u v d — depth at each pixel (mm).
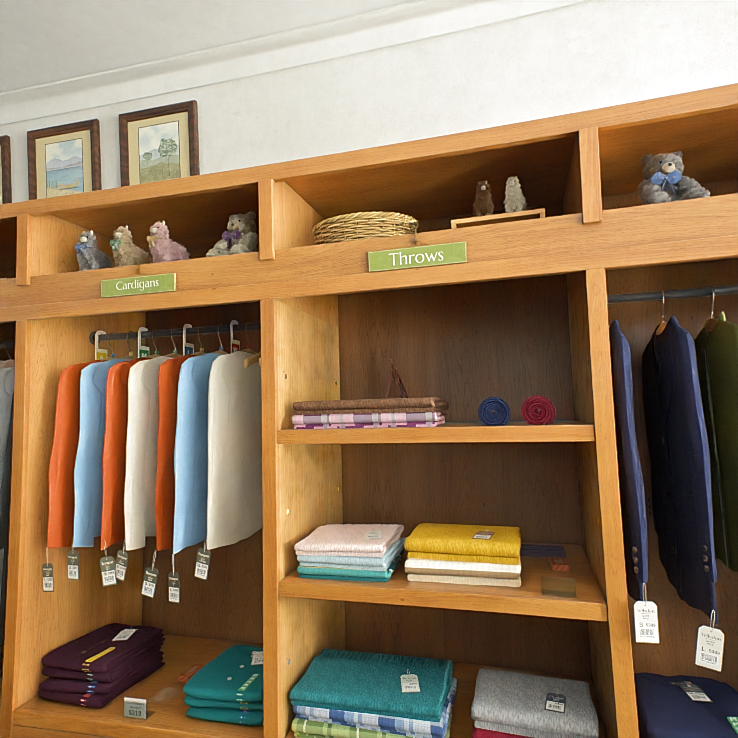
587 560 1680
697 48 2096
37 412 1869
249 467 1882
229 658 1810
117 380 1834
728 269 1810
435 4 2316
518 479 1941
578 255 1376
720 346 1453
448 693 1567
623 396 1380
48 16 2369
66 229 2027
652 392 1658
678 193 1460
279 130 2559
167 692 1809
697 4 2108
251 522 1881
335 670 1646
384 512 2065
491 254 1448
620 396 1387
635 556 1310
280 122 2561
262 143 2579
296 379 1738
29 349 1848
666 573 1798
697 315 1825
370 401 1540
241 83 2632
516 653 1905
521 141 1449
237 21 2405
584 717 1378
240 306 2294
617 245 1365
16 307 1858
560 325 1939
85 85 2810
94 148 2797
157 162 2713
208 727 1600
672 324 1483
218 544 1683
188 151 2668
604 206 1927
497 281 2010
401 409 1523
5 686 1758
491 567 1445
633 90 2146
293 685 1616
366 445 2102
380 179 1728
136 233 2178
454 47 2355
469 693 1745
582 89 2198
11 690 1751
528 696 1475
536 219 1422
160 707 1719
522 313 1977
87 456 1844
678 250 1316
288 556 1621
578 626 1857
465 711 1644
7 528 1842
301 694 1535
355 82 2470
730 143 1576
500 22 2308
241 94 2628
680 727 1326
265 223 1622
